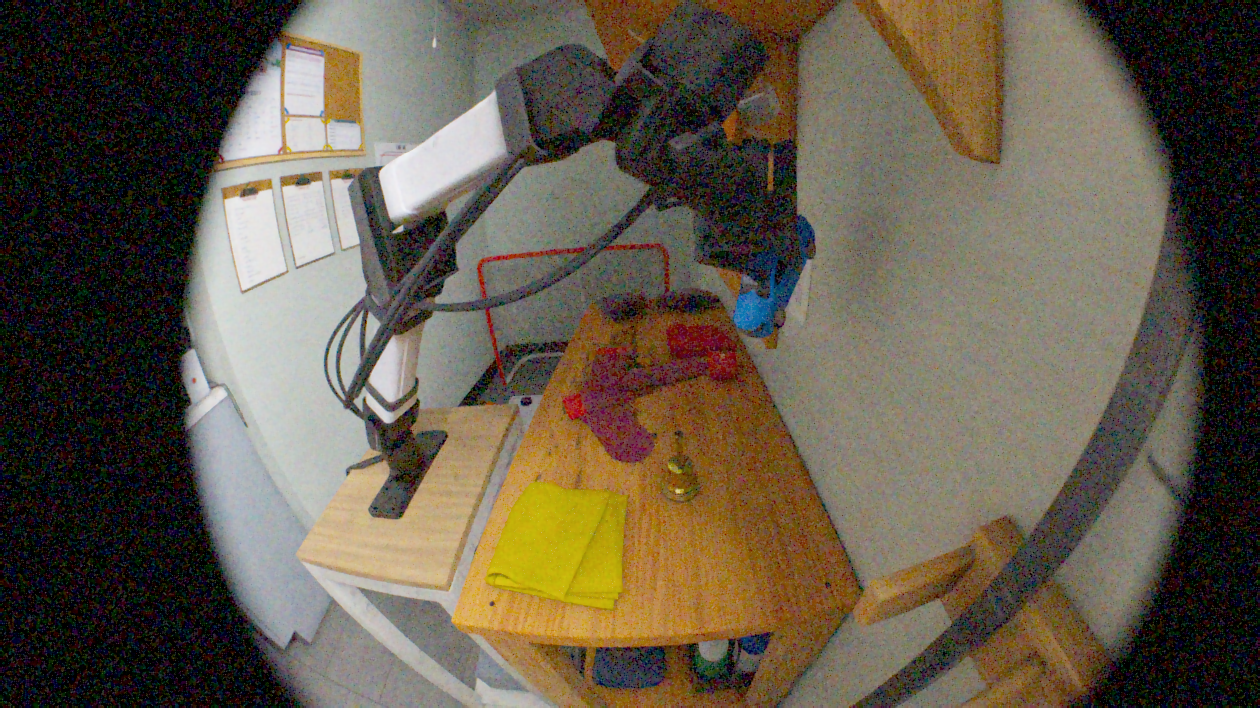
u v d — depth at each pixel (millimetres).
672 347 868
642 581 359
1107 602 77
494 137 205
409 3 922
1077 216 109
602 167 2166
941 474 235
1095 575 90
